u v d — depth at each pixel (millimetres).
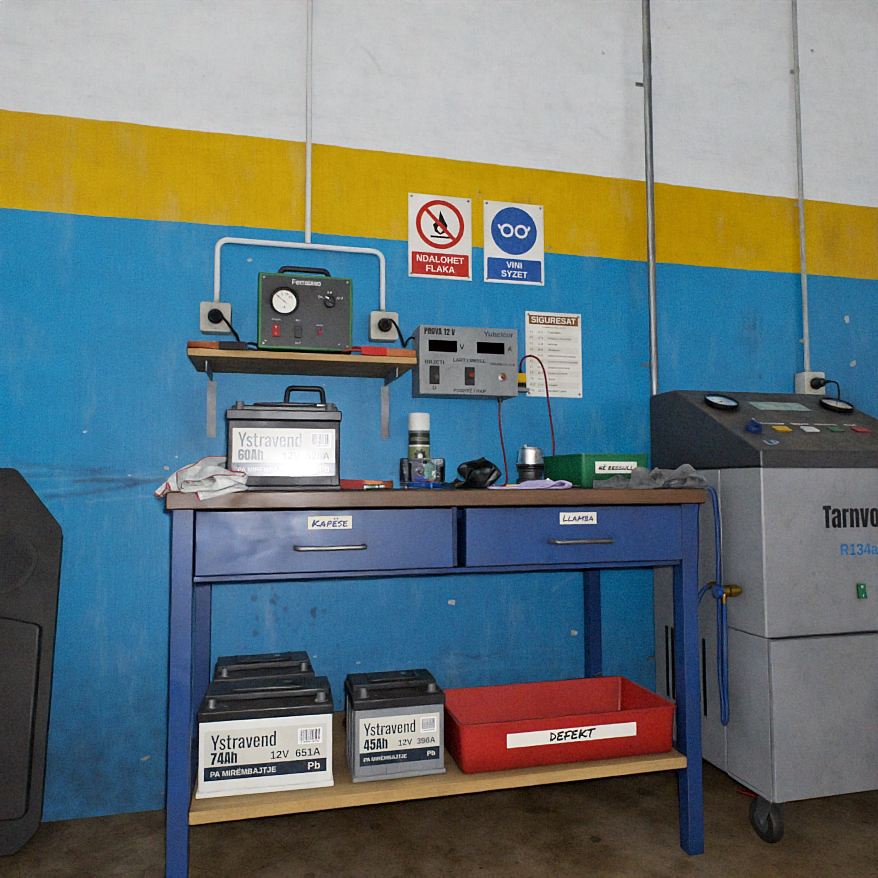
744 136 2483
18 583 1782
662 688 2076
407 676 1664
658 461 2111
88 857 1650
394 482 2103
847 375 2530
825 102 2579
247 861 1630
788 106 2538
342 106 2133
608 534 1634
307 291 1833
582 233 2305
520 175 2263
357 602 2054
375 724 1540
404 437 2118
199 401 1980
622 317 2322
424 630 2098
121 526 1911
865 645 1703
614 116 2360
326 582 2036
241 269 2031
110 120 1968
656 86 2407
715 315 2410
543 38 2313
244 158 2052
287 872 1583
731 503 1778
